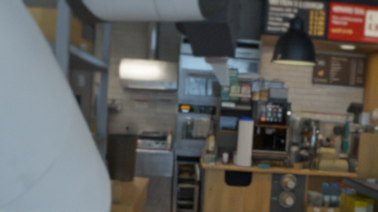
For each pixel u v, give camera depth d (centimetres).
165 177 696.4
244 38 755.0
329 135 668.2
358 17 693.5
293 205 513.2
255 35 755.7
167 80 690.4
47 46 25.4
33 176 24.8
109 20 61.3
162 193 698.6
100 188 30.9
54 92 25.0
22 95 22.7
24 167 24.1
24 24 22.9
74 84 411.3
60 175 26.5
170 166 695.3
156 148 741.4
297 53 531.8
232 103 526.2
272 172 506.9
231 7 74.4
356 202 260.8
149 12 58.7
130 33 736.6
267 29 682.9
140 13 59.0
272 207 511.2
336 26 691.9
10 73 21.9
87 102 470.6
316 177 529.6
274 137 529.9
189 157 684.7
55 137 25.4
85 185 28.9
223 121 526.4
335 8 688.7
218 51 78.0
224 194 504.6
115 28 733.4
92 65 225.2
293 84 770.7
